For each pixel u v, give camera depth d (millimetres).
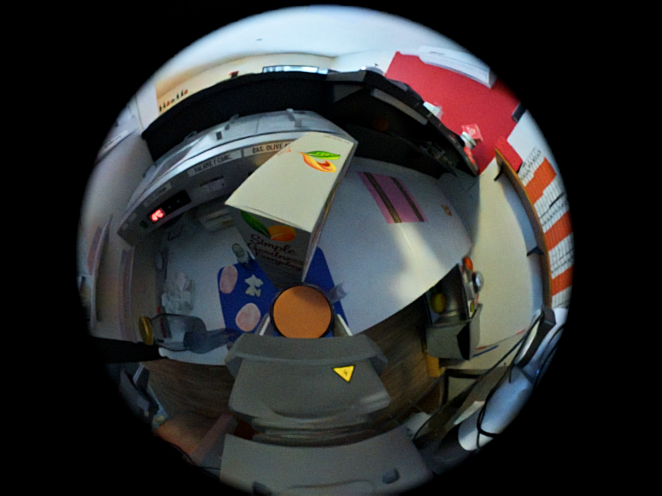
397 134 521
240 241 397
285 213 86
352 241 478
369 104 339
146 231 132
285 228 89
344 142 156
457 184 800
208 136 171
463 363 709
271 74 119
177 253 316
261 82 146
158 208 128
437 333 997
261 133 179
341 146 146
